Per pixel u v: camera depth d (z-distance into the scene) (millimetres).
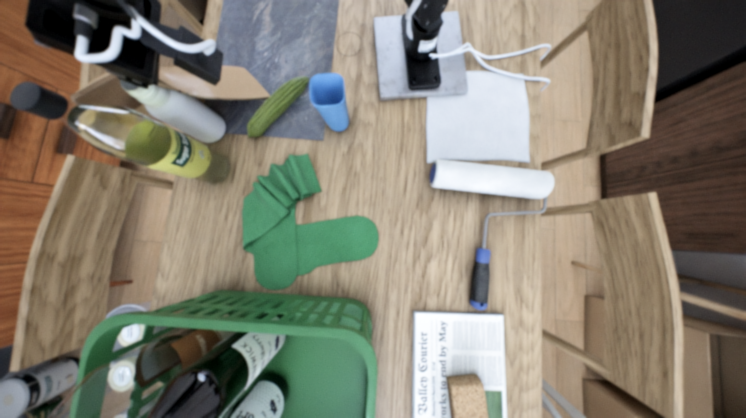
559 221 1151
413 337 378
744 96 695
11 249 714
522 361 377
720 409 798
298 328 243
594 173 1180
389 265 396
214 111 405
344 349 374
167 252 400
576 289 1112
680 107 845
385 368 376
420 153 420
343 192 412
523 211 380
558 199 1165
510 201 408
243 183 415
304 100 432
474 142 421
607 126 440
